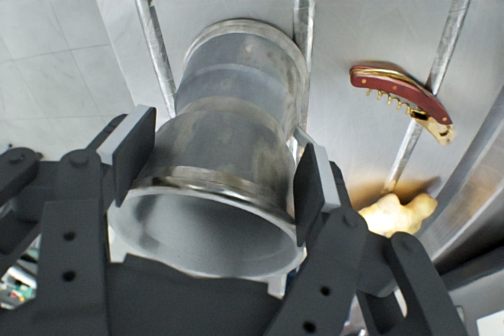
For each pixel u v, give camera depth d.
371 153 0.268
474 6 0.153
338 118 0.240
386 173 0.288
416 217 0.300
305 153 0.116
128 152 0.090
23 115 1.456
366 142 0.258
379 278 0.078
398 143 0.255
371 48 0.190
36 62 1.177
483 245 0.296
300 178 0.115
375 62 0.198
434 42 0.179
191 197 0.181
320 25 0.182
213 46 0.173
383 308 0.079
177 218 0.169
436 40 0.177
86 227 0.051
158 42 0.197
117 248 2.842
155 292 0.051
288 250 0.139
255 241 0.165
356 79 0.197
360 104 0.227
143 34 0.195
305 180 0.107
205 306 0.051
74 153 0.072
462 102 0.213
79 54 1.146
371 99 0.223
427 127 0.219
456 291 0.283
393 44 0.185
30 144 1.658
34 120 1.482
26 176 0.065
